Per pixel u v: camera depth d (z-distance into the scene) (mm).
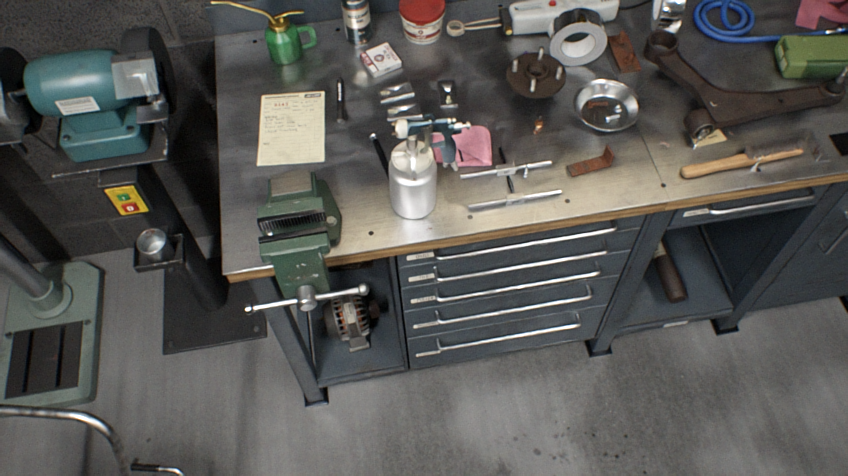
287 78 1726
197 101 2012
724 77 1680
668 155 1566
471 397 2225
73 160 1637
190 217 2460
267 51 1776
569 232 1605
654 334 2315
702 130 1553
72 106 1510
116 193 1686
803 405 2178
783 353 2267
